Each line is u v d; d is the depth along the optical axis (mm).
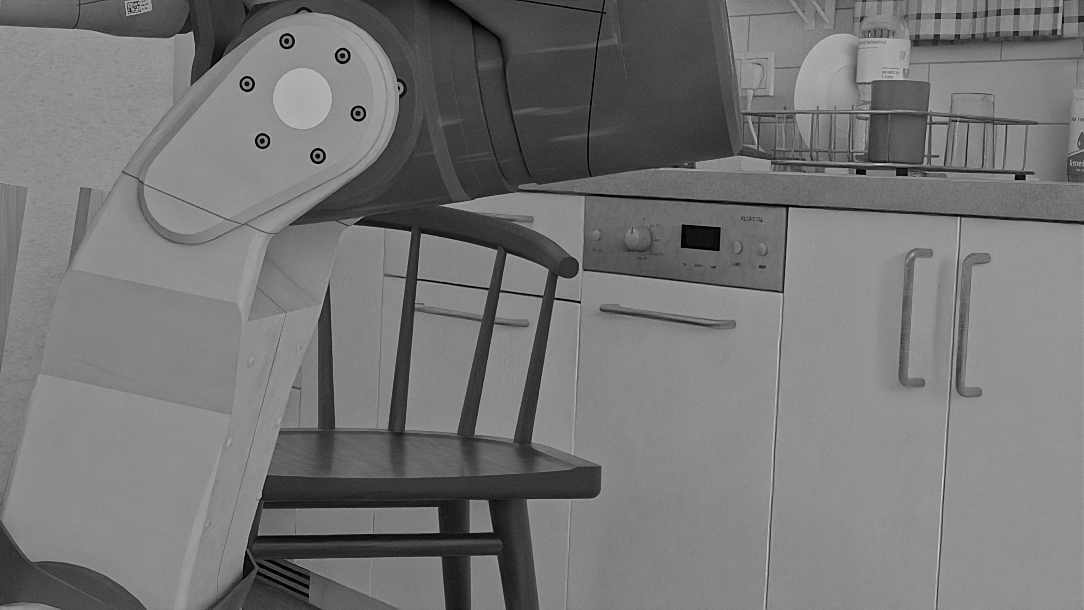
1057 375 2022
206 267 894
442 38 895
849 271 2286
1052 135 2749
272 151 876
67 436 942
